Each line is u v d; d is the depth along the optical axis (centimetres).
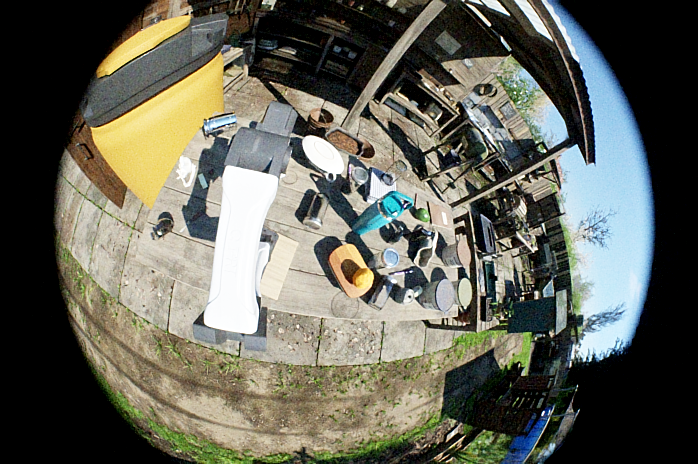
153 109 31.6
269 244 42.6
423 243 85.4
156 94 28.6
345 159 86.7
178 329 73.8
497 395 185.0
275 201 64.0
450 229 110.1
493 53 159.8
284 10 120.4
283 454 60.0
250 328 15.8
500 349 236.2
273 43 179.1
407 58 227.6
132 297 57.1
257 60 186.5
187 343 73.8
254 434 62.6
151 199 68.0
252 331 15.9
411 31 65.2
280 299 54.0
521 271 398.5
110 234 53.4
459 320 155.5
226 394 71.7
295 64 219.7
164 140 47.4
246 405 74.6
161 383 43.4
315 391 102.7
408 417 120.9
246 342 15.0
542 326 99.7
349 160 87.7
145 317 59.7
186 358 68.2
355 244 73.9
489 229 169.0
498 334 242.1
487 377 195.9
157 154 48.6
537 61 66.5
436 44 188.0
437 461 80.6
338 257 61.7
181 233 43.6
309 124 145.9
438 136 345.0
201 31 28.3
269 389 89.4
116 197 55.7
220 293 14.8
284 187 67.4
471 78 226.5
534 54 68.1
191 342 76.0
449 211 116.5
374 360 133.5
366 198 83.7
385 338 145.6
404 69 207.2
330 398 105.2
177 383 53.2
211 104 64.6
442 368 161.6
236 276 15.8
